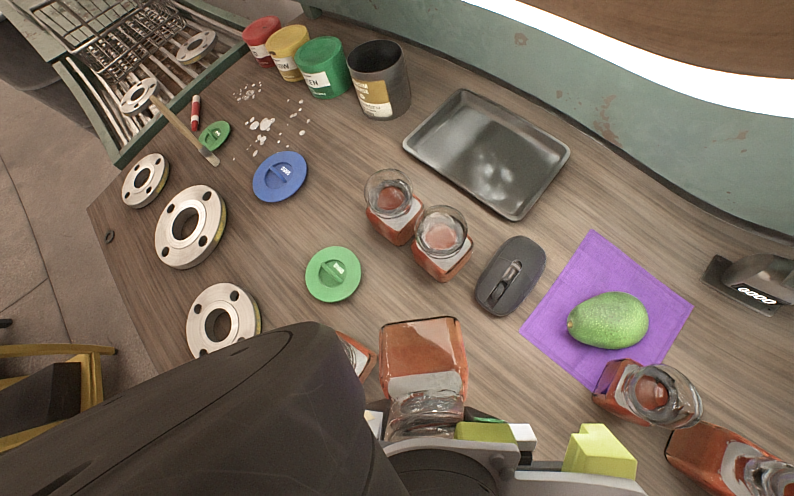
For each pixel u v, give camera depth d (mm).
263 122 604
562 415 337
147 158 617
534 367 366
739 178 296
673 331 342
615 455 103
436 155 499
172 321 478
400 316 422
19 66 1578
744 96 106
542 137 464
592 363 351
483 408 360
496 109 495
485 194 460
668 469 295
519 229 436
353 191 505
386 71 453
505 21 371
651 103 307
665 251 381
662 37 83
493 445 105
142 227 570
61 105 1770
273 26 602
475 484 89
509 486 102
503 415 352
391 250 458
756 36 74
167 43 976
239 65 708
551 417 339
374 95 493
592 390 339
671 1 77
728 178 302
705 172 314
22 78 1618
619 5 85
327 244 479
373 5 521
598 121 385
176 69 856
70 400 1169
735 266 340
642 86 301
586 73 344
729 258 361
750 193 300
